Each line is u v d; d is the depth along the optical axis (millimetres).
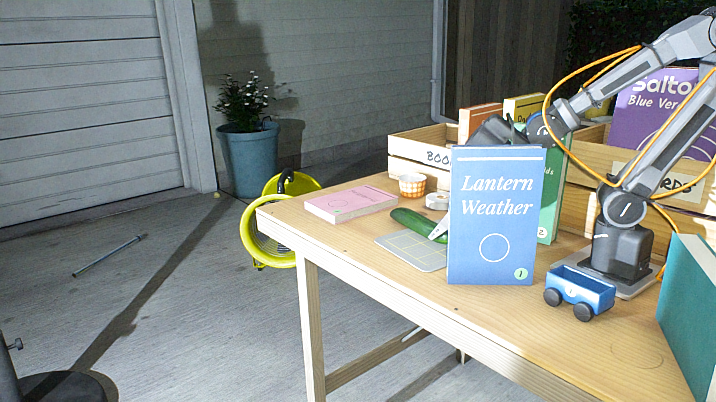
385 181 1384
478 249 823
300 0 3732
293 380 1726
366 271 921
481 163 771
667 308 695
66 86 3115
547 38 6355
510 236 810
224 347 1911
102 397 1606
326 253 1015
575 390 629
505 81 6025
